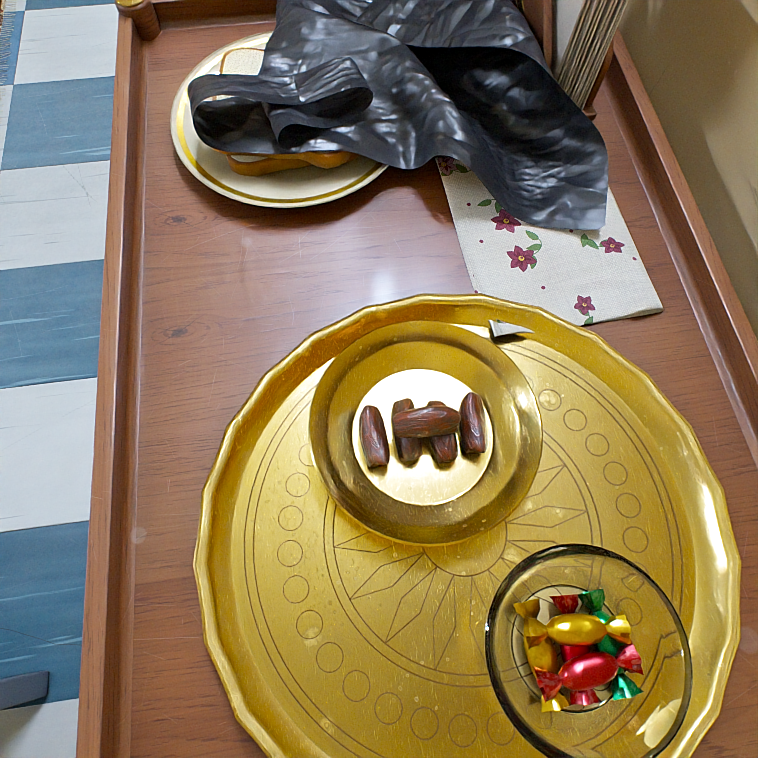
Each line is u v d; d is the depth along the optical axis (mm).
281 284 390
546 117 428
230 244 402
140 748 283
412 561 317
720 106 436
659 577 316
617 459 342
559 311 382
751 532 329
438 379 353
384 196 421
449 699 291
